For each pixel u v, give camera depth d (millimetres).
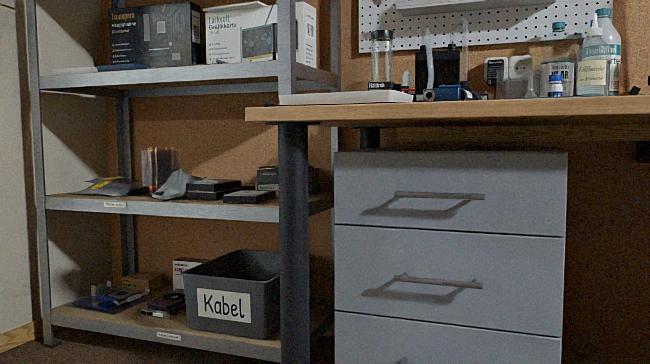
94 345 1695
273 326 1457
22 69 1698
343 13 1662
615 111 756
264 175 1575
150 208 1487
